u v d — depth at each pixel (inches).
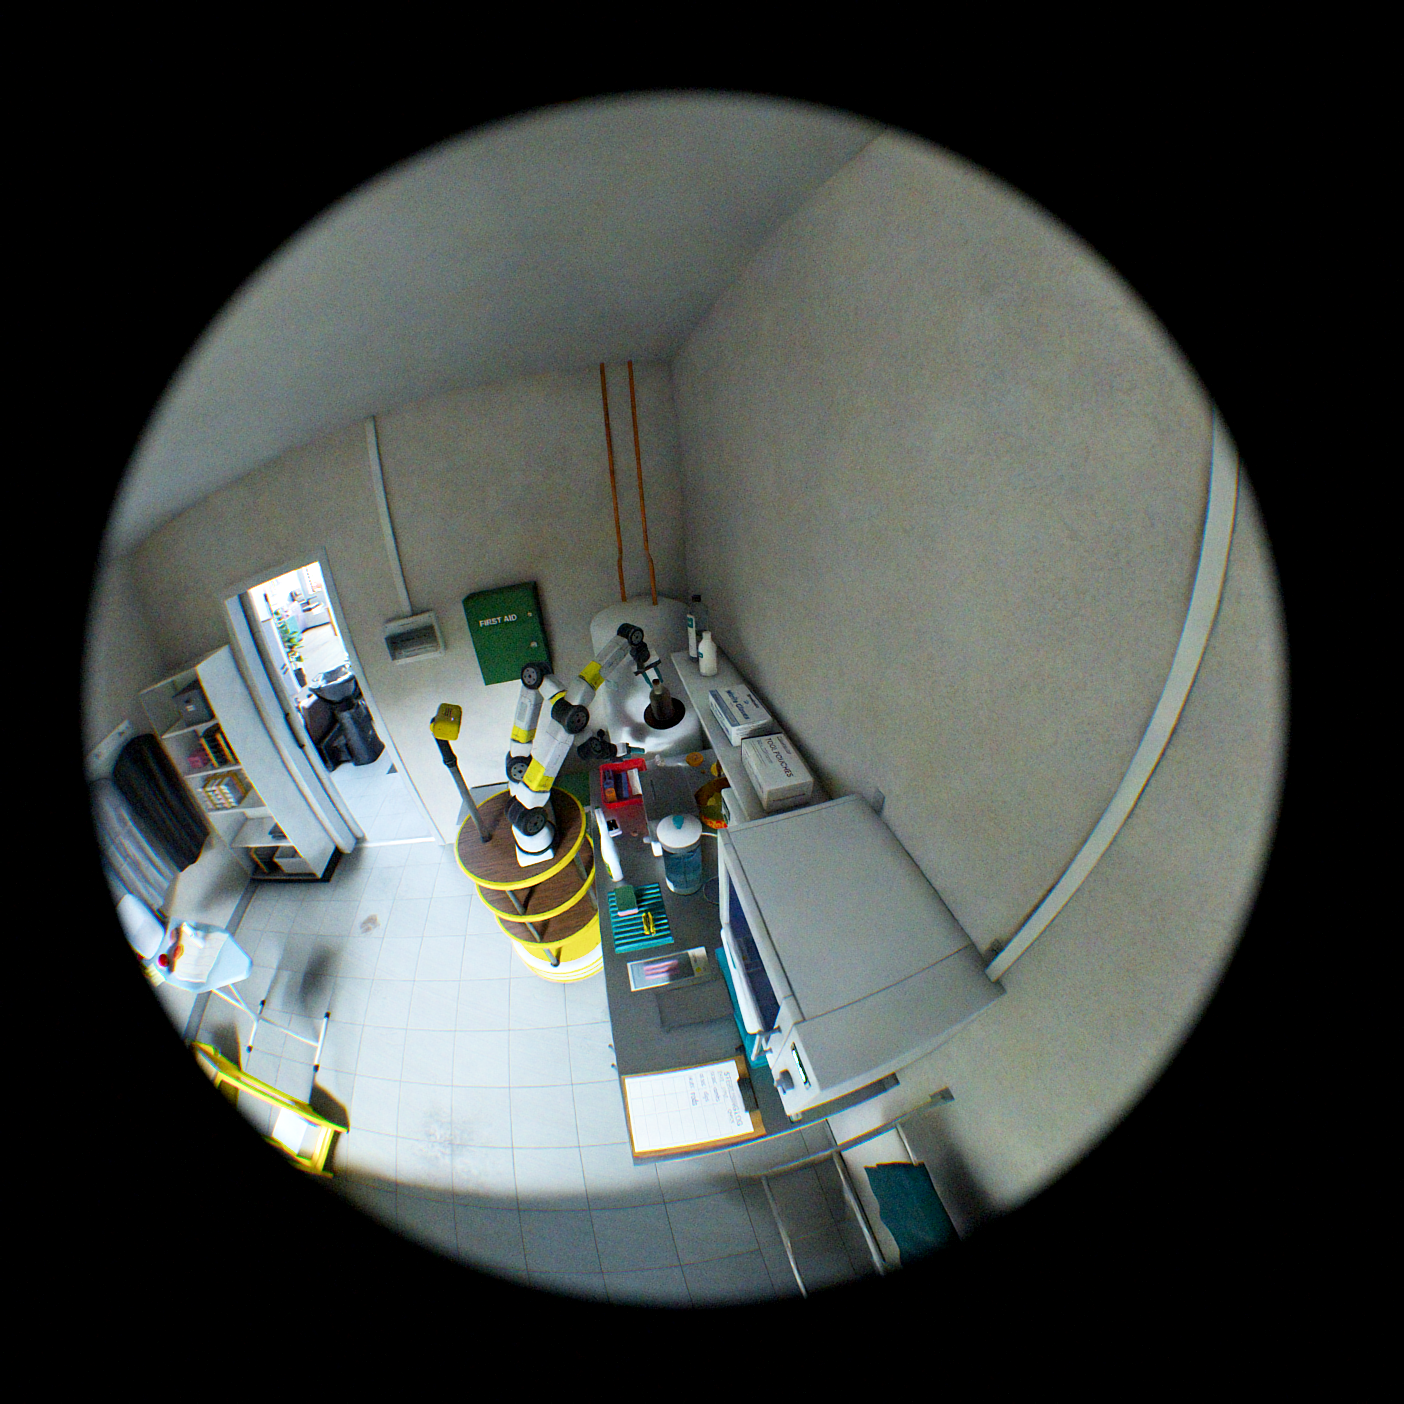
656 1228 29.86
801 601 36.97
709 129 9.25
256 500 52.96
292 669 211.41
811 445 28.80
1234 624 5.21
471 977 70.27
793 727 43.90
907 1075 24.25
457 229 15.37
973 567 16.98
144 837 41.00
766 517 40.66
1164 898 7.69
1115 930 9.73
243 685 67.70
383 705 82.39
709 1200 34.17
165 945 28.74
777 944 21.31
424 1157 34.90
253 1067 35.93
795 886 24.73
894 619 24.30
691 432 61.21
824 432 26.54
